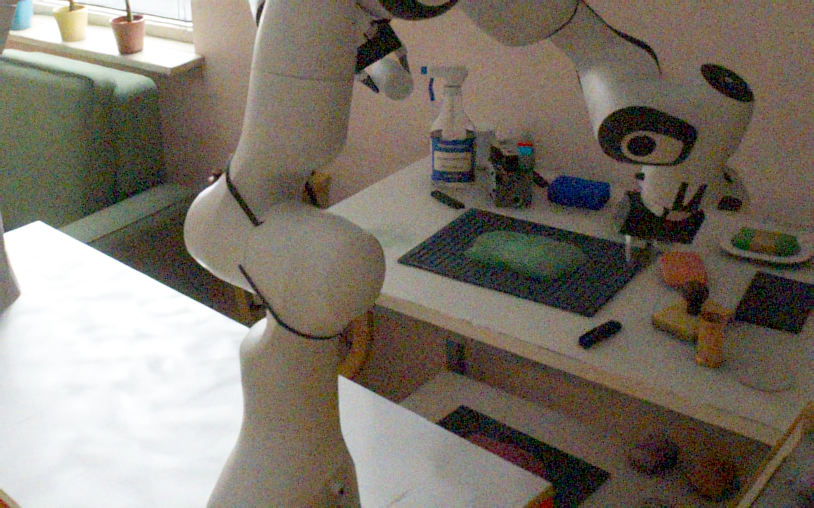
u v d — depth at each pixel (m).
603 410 2.262
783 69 1.829
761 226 1.883
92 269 1.939
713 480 1.976
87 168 2.642
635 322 1.617
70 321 1.768
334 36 1.129
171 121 2.973
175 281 2.671
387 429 1.437
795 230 1.860
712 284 1.707
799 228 1.866
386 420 1.456
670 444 2.081
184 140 2.957
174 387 1.566
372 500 1.307
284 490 1.200
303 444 1.217
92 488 1.365
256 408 1.223
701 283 1.579
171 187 2.710
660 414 1.508
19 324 1.771
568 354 1.549
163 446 1.436
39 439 1.470
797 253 1.760
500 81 2.217
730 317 1.587
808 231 1.853
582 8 1.346
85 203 2.657
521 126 2.211
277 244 1.139
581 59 1.397
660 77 1.364
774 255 1.752
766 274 1.706
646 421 2.198
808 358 1.498
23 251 2.029
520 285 1.734
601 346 1.562
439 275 1.797
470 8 1.227
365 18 1.176
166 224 2.623
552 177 2.145
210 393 1.545
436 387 2.374
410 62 2.360
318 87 1.129
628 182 2.082
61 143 2.654
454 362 2.424
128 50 2.863
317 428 1.221
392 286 1.773
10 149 2.795
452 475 1.340
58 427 1.493
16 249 2.040
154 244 2.601
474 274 1.780
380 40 1.900
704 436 2.118
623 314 1.641
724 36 1.881
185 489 1.350
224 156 2.862
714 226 1.895
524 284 1.737
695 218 1.419
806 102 1.818
